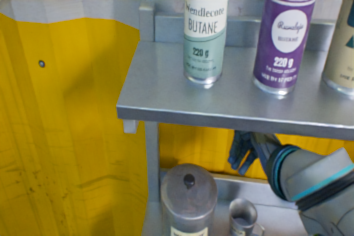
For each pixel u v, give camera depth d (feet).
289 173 1.334
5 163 3.030
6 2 2.168
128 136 2.715
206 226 2.135
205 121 1.452
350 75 1.478
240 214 2.521
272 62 1.457
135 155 2.769
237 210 2.504
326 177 1.158
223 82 1.607
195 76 1.583
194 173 2.267
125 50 2.280
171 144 2.553
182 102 1.492
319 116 1.415
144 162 2.727
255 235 2.441
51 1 2.113
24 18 2.175
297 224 2.510
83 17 2.237
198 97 1.519
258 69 1.534
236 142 1.833
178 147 2.588
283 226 2.497
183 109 1.455
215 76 1.594
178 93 1.543
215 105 1.475
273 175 1.443
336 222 1.004
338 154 1.183
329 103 1.479
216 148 2.669
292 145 1.457
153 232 2.458
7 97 2.693
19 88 2.617
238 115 1.422
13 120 2.813
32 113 2.667
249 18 1.801
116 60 2.375
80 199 3.044
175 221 2.095
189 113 1.443
